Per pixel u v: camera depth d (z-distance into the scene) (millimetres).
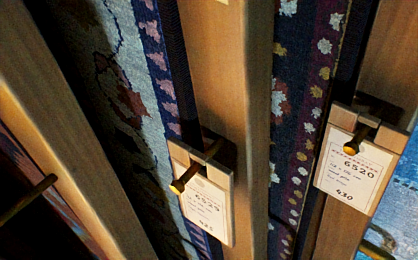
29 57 234
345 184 385
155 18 273
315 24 335
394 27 291
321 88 380
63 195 374
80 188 320
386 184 355
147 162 480
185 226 568
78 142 294
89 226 412
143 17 281
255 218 425
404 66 308
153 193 552
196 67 287
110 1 293
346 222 508
